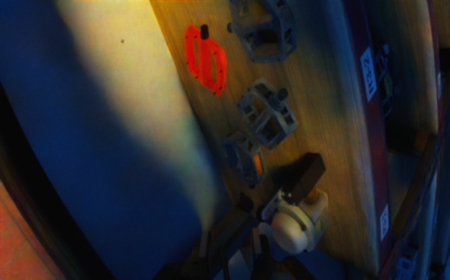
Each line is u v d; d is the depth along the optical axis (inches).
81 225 27.18
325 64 16.76
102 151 27.87
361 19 15.23
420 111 30.56
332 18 14.85
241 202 32.02
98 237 28.39
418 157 33.93
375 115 17.31
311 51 17.05
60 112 24.92
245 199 32.18
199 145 34.47
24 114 22.74
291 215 21.97
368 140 17.22
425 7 24.24
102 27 26.31
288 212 22.12
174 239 33.94
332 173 20.89
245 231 36.81
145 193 31.15
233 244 35.90
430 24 24.82
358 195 19.88
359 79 15.69
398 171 37.30
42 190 22.41
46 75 23.66
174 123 32.25
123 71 28.20
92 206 27.75
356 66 15.42
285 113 21.54
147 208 31.47
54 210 23.22
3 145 17.80
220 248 34.40
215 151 32.89
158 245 32.76
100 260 26.31
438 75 27.61
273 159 25.56
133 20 28.06
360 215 20.67
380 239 20.90
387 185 20.00
